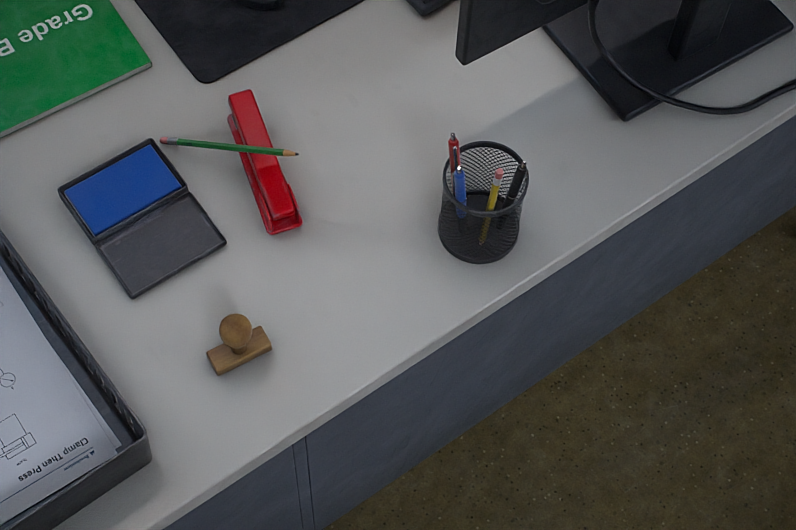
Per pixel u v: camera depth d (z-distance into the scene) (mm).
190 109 1393
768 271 2179
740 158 1552
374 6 1468
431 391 1488
